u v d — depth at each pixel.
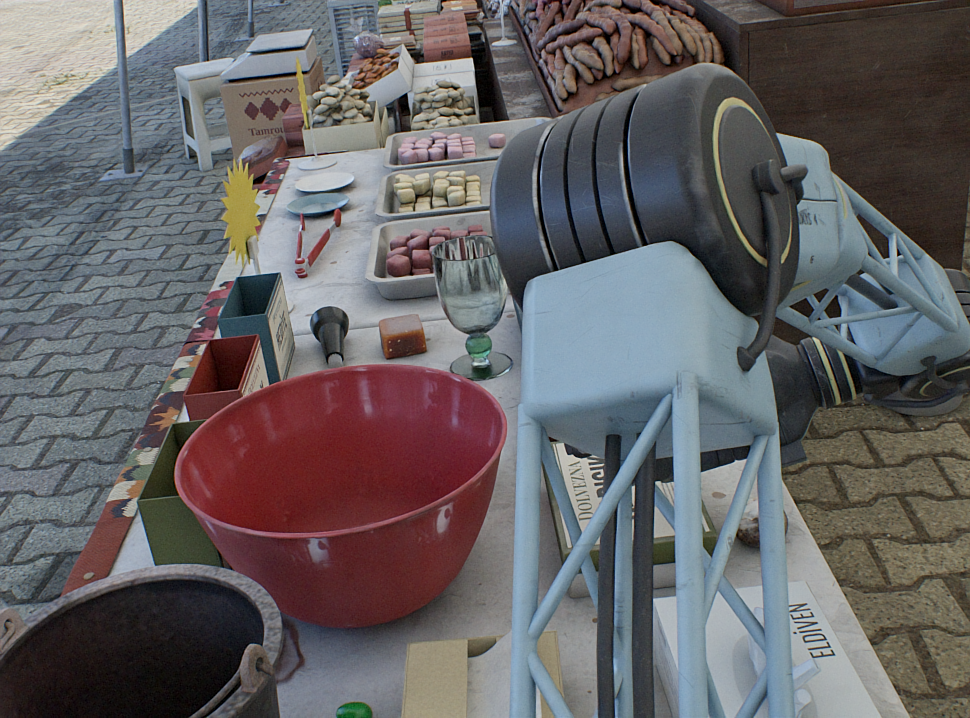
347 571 0.847
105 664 0.797
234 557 0.876
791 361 0.874
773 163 0.479
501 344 1.437
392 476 1.080
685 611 0.399
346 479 1.081
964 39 2.466
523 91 2.962
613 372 0.447
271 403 1.049
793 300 0.662
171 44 9.180
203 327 1.589
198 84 5.194
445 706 0.783
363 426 1.080
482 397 0.998
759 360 0.477
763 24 2.437
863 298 0.822
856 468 2.414
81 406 3.108
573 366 0.461
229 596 0.778
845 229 0.617
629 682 0.492
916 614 1.973
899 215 2.642
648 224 0.457
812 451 2.495
